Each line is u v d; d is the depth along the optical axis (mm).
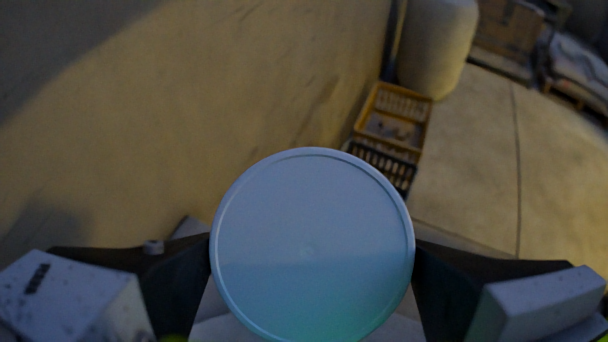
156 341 59
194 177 450
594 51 2786
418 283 92
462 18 1176
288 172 105
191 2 309
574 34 3067
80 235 270
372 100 1431
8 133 161
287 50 578
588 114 1644
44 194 215
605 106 1574
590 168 1303
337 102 1054
